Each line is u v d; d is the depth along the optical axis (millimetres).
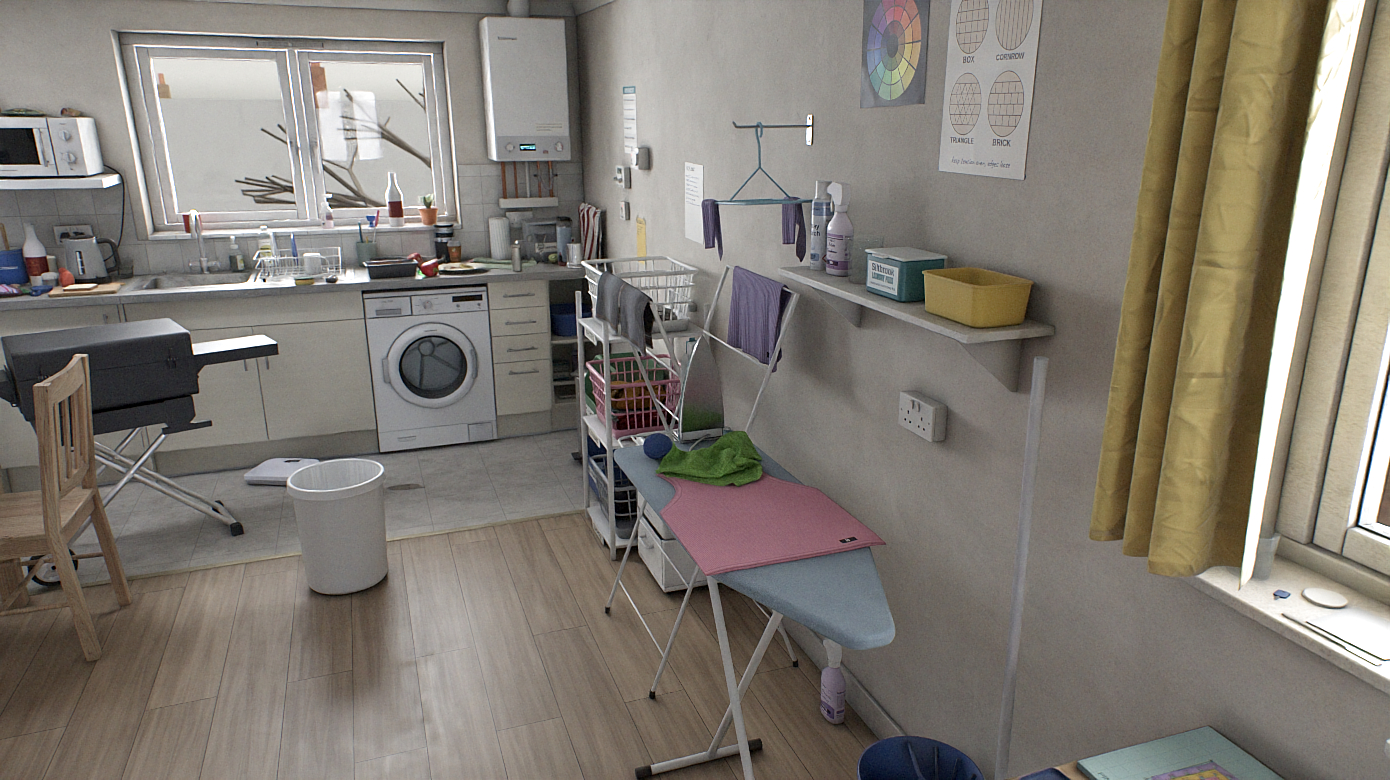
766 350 2891
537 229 5153
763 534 1917
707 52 3416
